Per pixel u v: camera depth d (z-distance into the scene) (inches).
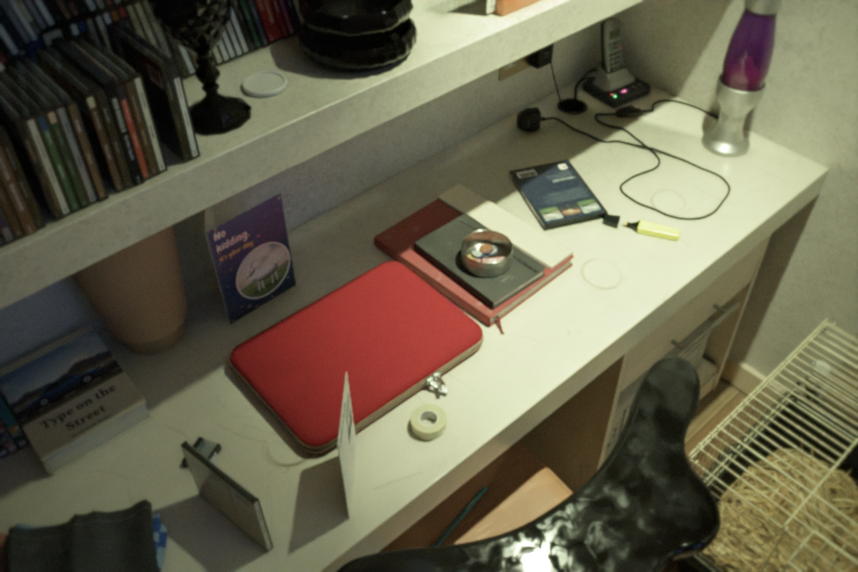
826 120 65.03
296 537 42.90
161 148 35.33
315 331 52.22
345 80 41.86
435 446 47.08
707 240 60.21
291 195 59.92
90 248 34.87
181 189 36.59
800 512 70.13
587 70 78.12
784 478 72.71
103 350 50.66
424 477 45.55
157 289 49.66
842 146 65.02
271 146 38.91
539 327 53.93
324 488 45.10
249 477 45.67
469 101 68.36
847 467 74.21
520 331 53.69
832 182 67.25
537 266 55.95
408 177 66.46
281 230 53.42
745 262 70.60
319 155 59.76
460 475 47.26
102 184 34.14
